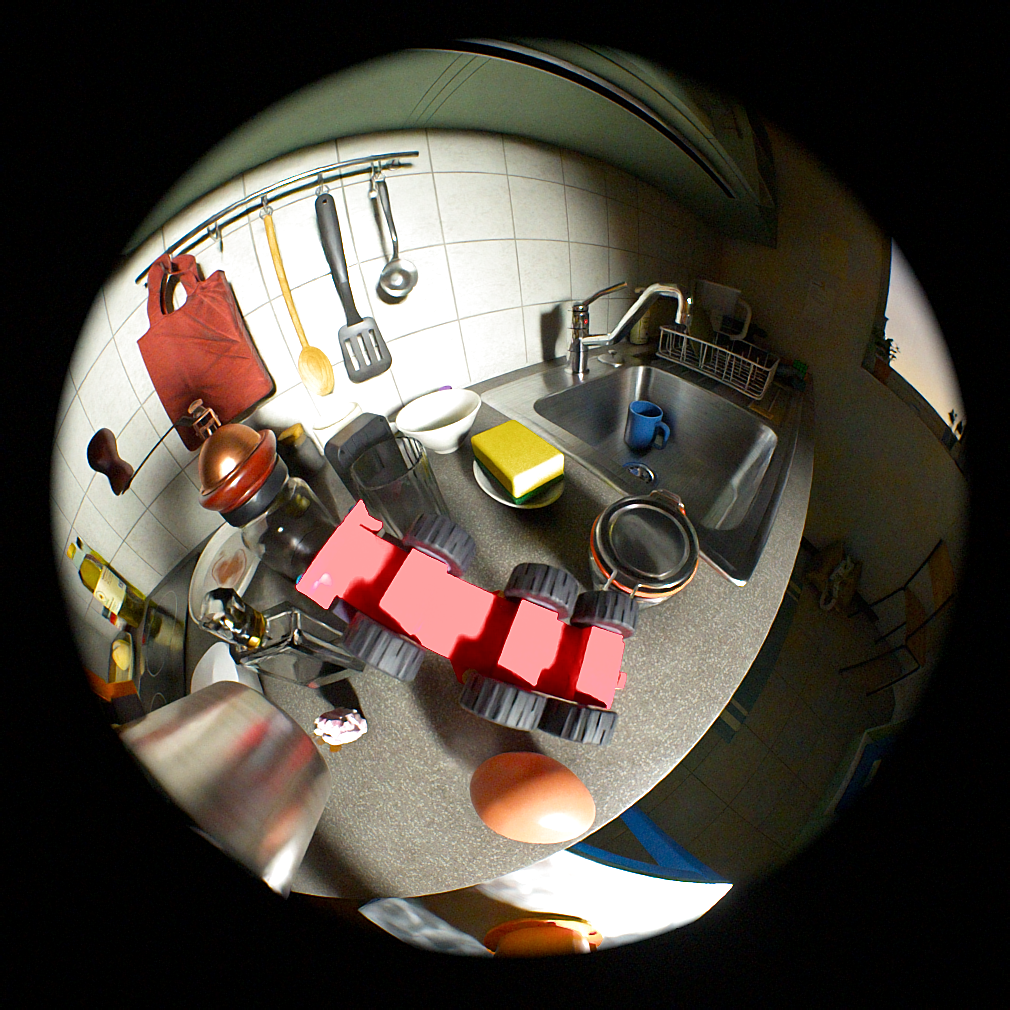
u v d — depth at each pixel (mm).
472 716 147
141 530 169
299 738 52
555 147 217
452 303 392
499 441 267
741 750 457
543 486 255
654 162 208
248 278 165
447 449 345
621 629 94
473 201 271
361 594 92
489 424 398
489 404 443
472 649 91
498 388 480
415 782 109
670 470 520
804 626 698
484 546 249
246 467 139
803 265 359
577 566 224
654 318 711
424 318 384
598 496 276
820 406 660
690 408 493
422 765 119
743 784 337
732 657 142
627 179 315
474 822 87
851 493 614
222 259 113
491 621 99
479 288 398
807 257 312
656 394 553
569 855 88
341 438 234
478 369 510
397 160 148
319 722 102
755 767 368
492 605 103
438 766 119
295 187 107
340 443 228
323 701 147
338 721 112
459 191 246
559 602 93
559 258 428
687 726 117
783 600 829
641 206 391
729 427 428
